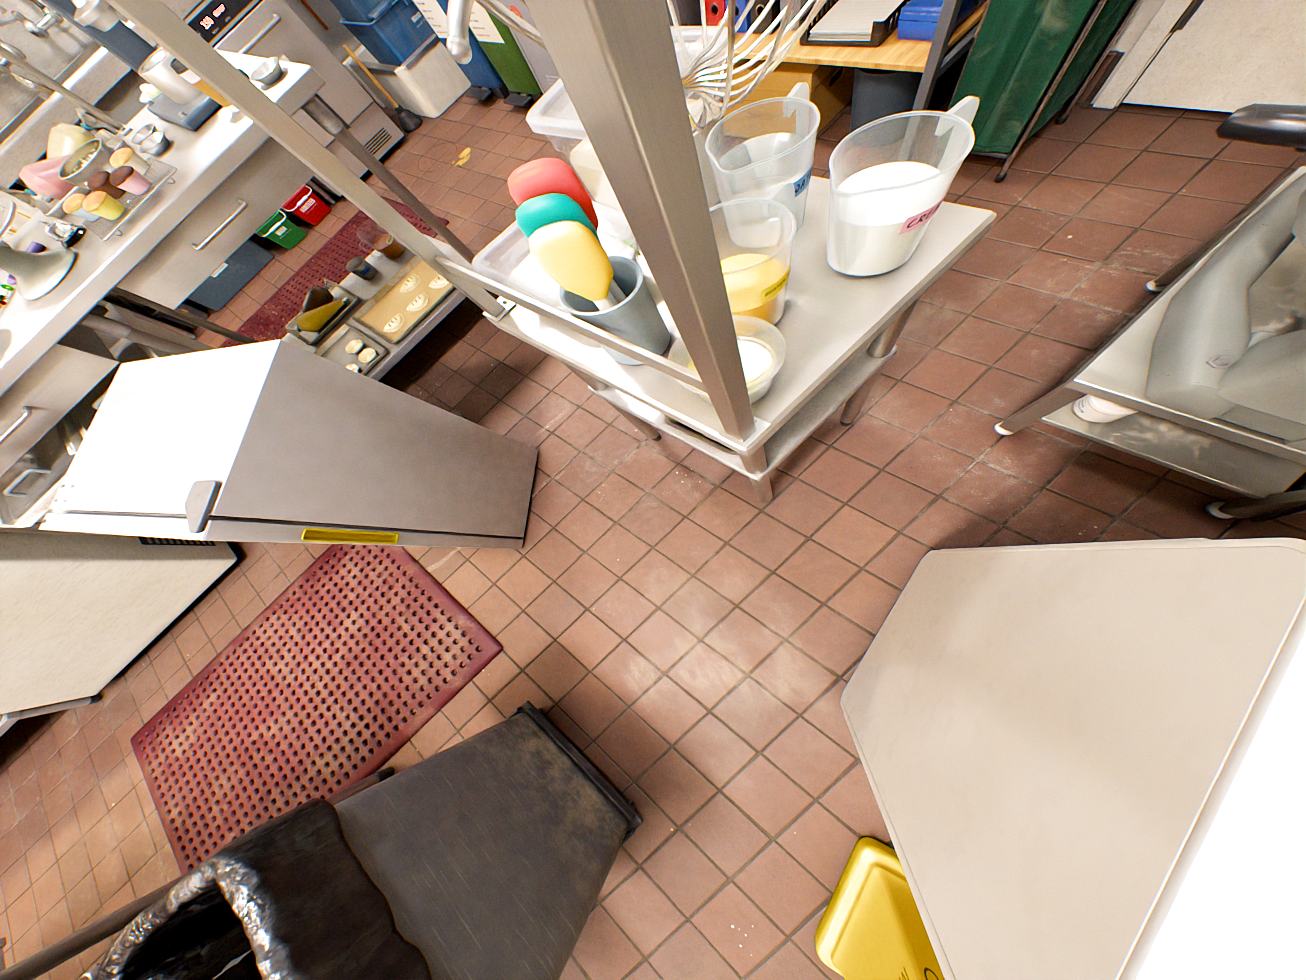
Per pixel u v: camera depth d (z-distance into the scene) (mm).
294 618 1616
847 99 1572
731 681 1120
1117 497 996
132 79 1771
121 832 1567
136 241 950
